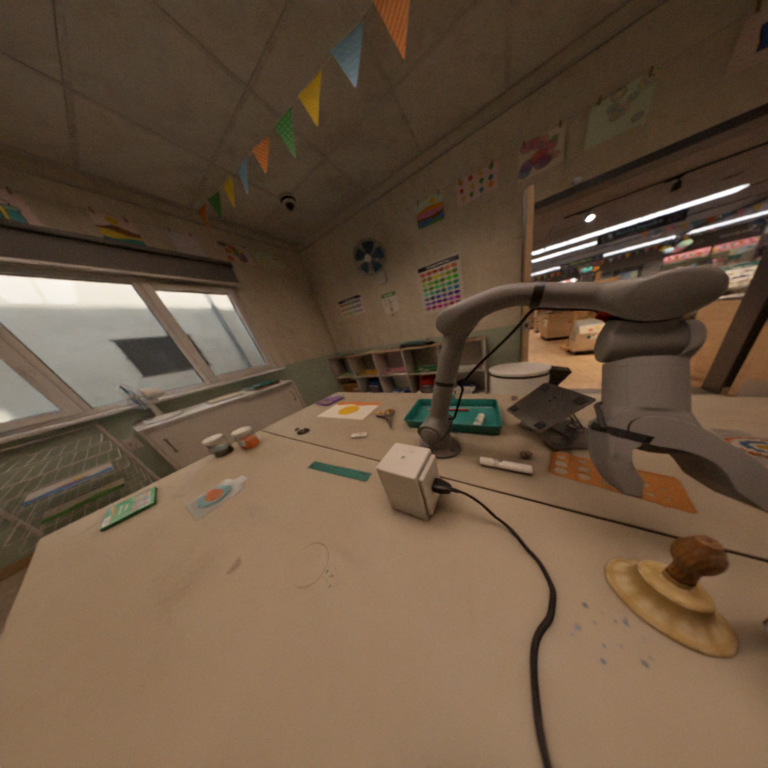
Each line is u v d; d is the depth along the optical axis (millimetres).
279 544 361
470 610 234
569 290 248
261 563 333
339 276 2557
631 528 283
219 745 180
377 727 175
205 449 1500
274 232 2272
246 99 1068
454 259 1855
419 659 206
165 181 1435
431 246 1899
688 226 5641
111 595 328
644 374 221
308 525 388
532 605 228
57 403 1206
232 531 408
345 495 446
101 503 1329
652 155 1143
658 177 2682
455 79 1161
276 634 245
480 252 1741
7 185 1094
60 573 388
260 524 412
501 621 221
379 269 2207
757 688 160
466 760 155
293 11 823
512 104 1281
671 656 181
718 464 179
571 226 3879
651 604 201
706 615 179
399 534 337
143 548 408
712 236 7041
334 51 793
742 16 886
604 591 228
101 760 184
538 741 155
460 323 324
